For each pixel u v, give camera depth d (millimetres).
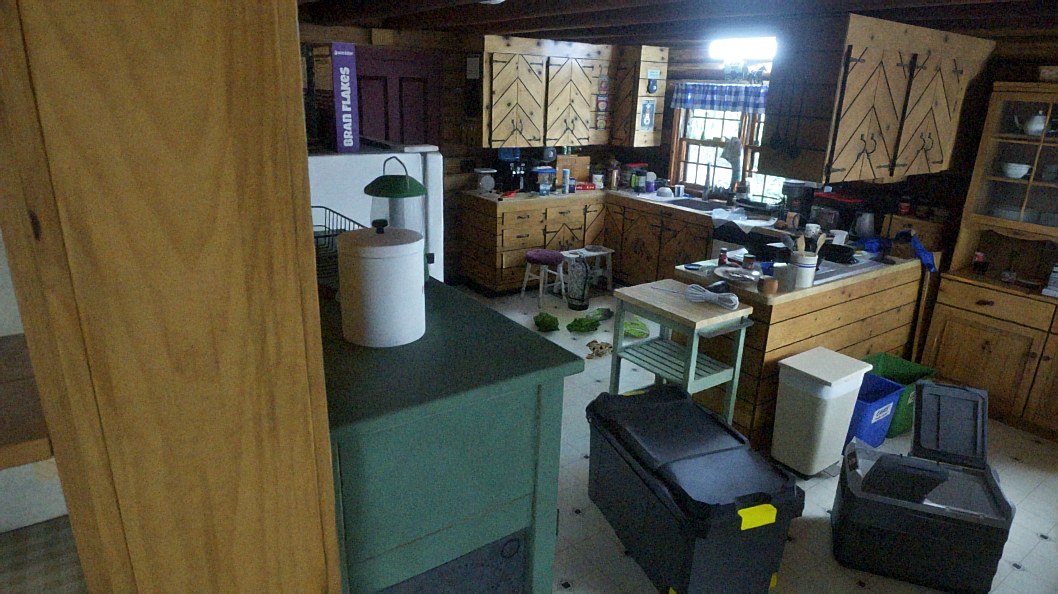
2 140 474
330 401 769
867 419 3362
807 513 3008
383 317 914
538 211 5761
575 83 5905
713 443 2606
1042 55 3787
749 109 5374
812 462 3218
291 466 557
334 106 1703
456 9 4229
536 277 5668
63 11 383
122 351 454
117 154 420
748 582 2435
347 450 750
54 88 391
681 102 6012
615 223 6150
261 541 560
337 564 622
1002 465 3455
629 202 5976
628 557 2687
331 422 722
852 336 3802
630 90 6042
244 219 478
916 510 2483
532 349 943
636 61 5951
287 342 524
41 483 816
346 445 748
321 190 1708
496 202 5485
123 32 403
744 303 3330
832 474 3244
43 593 709
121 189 426
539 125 5803
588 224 6153
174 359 476
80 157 408
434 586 906
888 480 2366
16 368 665
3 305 741
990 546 2420
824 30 3053
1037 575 2648
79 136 405
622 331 3466
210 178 456
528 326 5224
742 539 2333
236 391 511
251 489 541
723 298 3186
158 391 476
